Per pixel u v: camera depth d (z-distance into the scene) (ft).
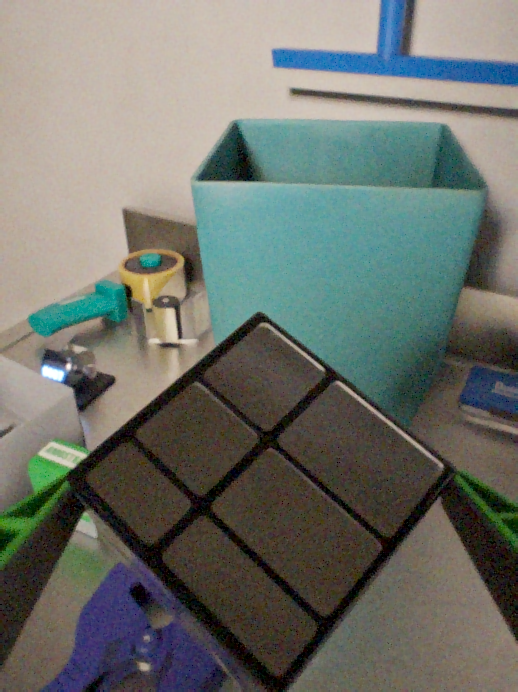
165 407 0.405
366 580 0.356
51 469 1.536
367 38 2.072
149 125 2.763
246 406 0.410
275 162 1.890
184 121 2.649
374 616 1.425
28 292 3.973
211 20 2.348
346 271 1.383
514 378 2.129
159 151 2.806
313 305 1.449
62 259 3.602
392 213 1.288
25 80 3.048
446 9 1.900
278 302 1.456
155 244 2.948
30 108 3.126
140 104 2.732
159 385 2.223
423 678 1.298
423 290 1.391
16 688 1.290
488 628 1.393
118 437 0.392
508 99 1.711
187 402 0.409
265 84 2.359
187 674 1.215
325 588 0.351
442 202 1.261
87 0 2.611
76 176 3.189
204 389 0.415
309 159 1.874
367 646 1.362
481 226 2.176
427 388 1.579
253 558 0.358
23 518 0.353
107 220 3.225
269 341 0.440
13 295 4.090
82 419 2.062
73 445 1.605
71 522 0.397
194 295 2.819
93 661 1.240
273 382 0.422
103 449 0.387
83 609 1.342
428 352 1.496
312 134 1.833
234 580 0.350
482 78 1.707
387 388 1.591
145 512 0.367
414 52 2.013
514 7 1.800
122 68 2.688
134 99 2.737
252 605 0.343
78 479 0.375
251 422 0.405
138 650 1.269
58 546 0.372
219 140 1.604
